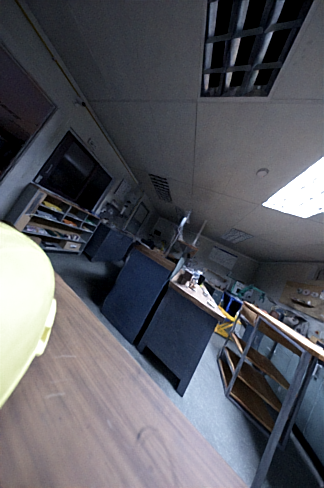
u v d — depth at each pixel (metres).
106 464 0.109
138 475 0.112
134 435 0.133
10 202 1.446
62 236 1.911
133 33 0.861
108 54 1.047
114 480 0.104
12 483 0.084
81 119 1.665
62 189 1.899
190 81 0.937
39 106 2.381
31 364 0.142
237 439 0.870
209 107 1.023
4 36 0.994
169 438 0.145
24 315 0.084
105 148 2.125
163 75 0.987
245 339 2.280
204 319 1.025
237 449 0.815
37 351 0.123
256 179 1.406
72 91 1.473
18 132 5.068
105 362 0.184
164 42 0.825
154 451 0.130
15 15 1.000
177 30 0.754
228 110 0.977
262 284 3.449
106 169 2.364
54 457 0.100
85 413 0.129
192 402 0.943
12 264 0.085
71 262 1.959
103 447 0.116
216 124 1.109
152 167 2.293
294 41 0.604
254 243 3.050
